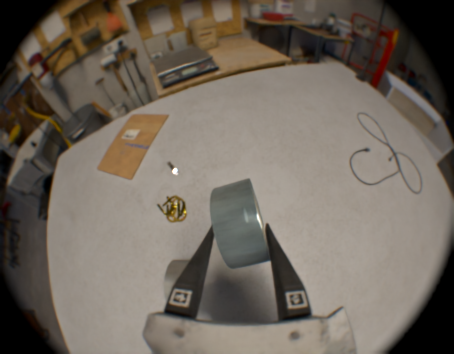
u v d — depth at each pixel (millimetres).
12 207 1569
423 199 313
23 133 701
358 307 237
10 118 497
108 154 555
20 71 372
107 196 471
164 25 780
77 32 494
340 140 477
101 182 501
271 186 430
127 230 411
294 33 1130
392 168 399
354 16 927
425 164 372
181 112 612
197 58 739
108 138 608
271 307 289
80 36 495
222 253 161
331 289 282
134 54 851
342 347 181
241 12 866
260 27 1011
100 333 254
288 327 59
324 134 494
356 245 320
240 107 589
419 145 421
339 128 502
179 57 784
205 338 58
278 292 95
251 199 164
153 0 589
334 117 530
